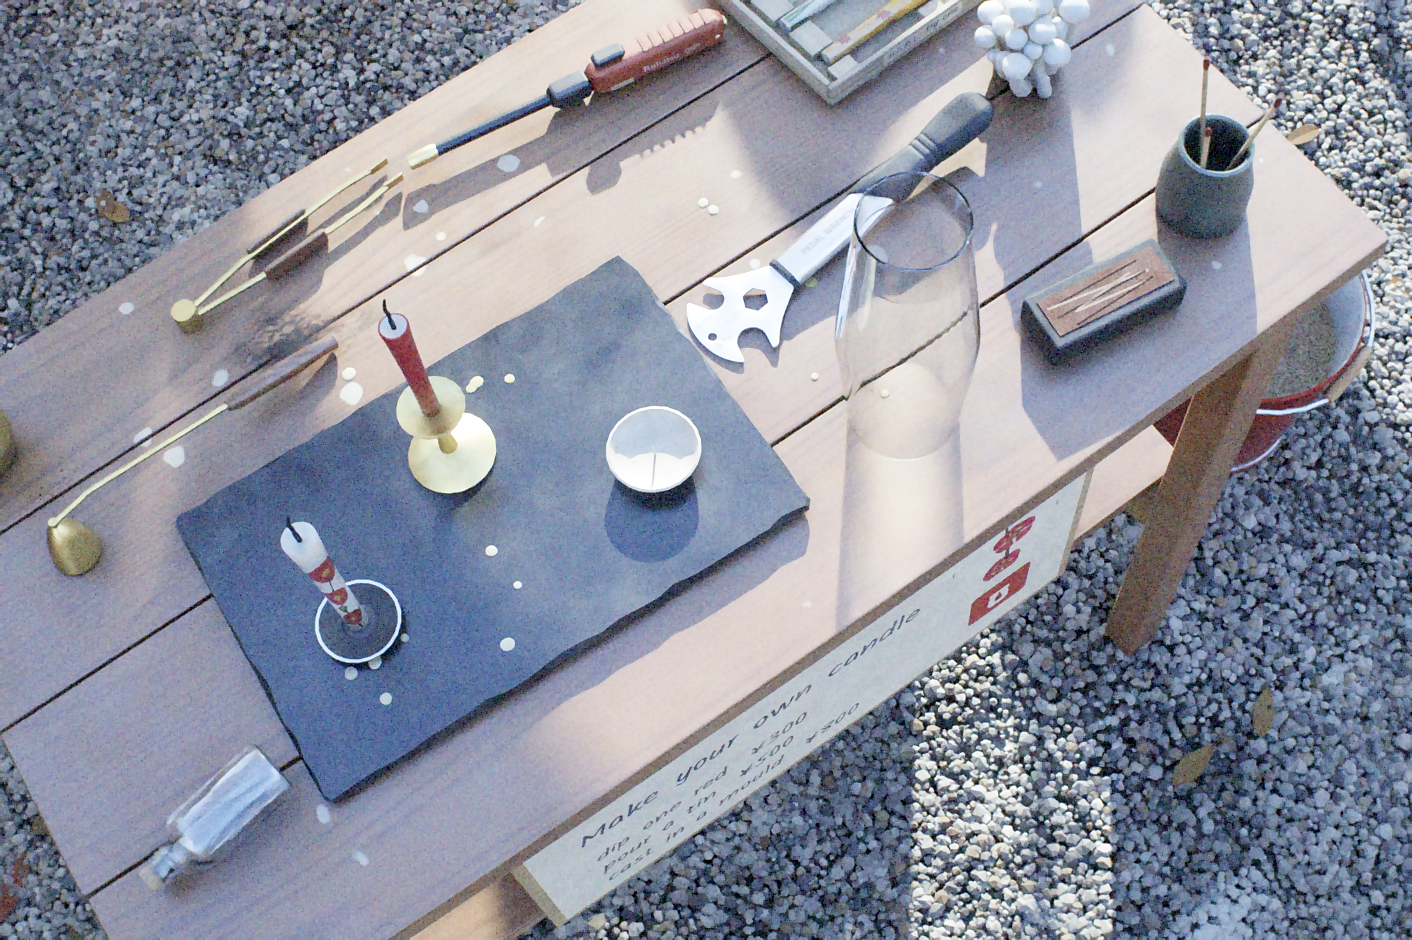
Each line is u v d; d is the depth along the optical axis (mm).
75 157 2246
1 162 2232
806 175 1173
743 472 1067
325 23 2286
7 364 1162
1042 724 1792
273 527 1078
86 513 1106
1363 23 2160
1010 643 1844
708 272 1146
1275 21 2165
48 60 2309
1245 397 1288
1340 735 1753
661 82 1218
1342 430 1905
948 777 1785
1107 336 1087
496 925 1383
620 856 1220
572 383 1105
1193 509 1465
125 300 1177
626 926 1731
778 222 1158
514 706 1024
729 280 1134
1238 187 1085
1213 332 1095
